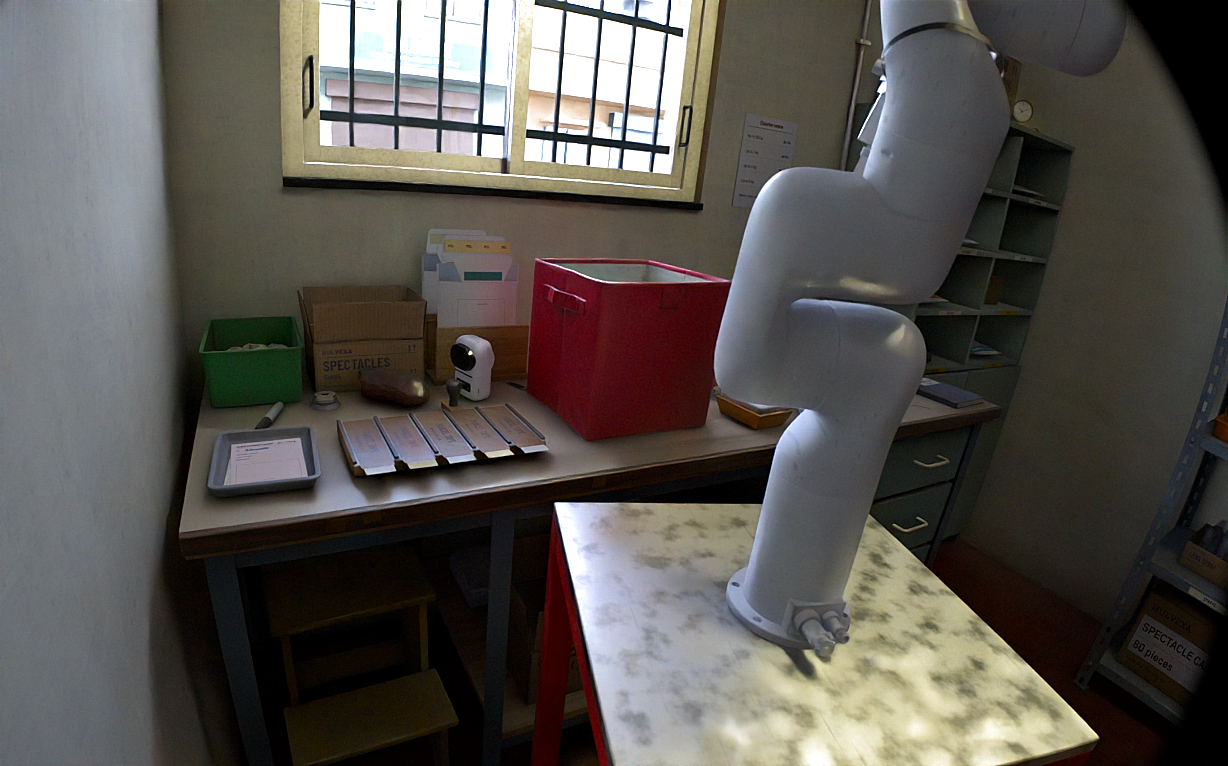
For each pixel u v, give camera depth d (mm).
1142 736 1412
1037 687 512
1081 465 1981
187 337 1263
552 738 889
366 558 1356
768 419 1181
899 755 444
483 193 1416
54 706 352
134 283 767
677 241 1720
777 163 1769
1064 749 442
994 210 1805
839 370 475
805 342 475
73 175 506
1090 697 1586
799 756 443
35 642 342
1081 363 1957
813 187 412
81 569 455
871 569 689
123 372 674
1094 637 1850
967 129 356
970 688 513
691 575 656
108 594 520
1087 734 454
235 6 1082
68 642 400
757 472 1174
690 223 1717
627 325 1010
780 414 1190
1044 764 444
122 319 686
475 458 918
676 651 545
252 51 1125
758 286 446
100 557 511
